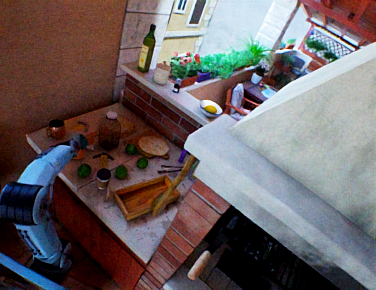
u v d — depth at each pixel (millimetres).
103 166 1202
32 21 945
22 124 1257
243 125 518
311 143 464
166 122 1490
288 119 476
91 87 1528
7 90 1058
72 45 1207
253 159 489
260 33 4648
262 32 4617
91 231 1325
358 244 405
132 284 1335
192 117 1283
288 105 472
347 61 591
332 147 448
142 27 1515
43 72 1168
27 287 1234
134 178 1213
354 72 408
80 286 1352
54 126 1233
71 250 969
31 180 551
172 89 1385
